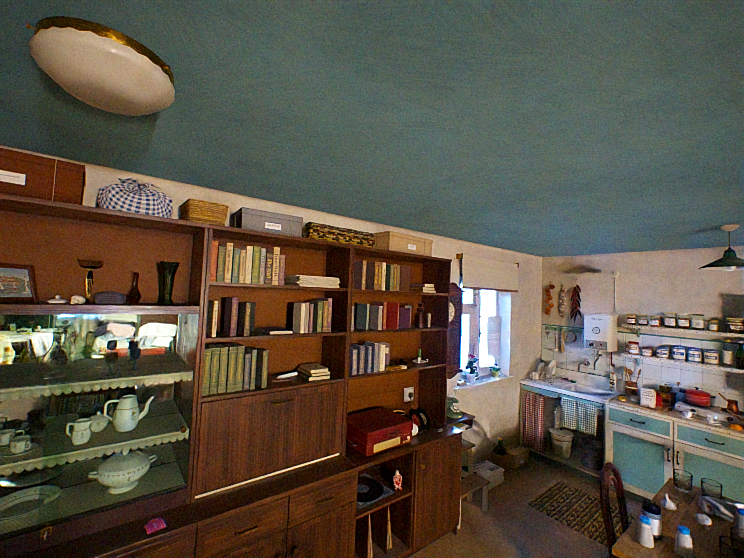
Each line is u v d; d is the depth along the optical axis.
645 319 3.552
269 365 2.155
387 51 0.786
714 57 0.762
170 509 1.549
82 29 0.724
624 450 3.176
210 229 1.673
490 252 3.723
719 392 3.086
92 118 1.169
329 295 2.353
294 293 2.267
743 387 2.972
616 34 0.708
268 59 0.831
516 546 2.482
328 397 2.067
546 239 3.110
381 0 0.650
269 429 1.839
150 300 1.770
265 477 1.845
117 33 0.753
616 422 3.233
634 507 3.019
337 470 1.949
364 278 2.318
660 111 0.982
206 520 1.496
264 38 0.761
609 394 3.550
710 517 1.714
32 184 1.305
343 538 1.933
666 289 3.433
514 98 0.949
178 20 0.720
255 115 1.102
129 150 1.437
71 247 1.583
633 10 0.649
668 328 3.255
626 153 1.266
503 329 4.010
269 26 0.726
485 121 1.079
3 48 0.831
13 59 0.871
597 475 3.362
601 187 1.649
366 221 2.649
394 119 1.090
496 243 3.455
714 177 1.462
